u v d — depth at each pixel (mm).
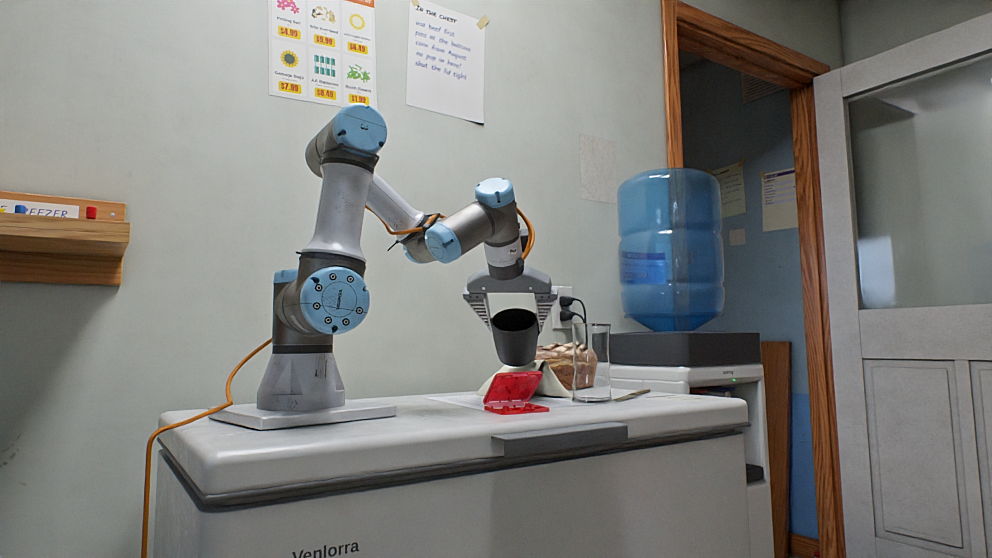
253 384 1229
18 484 1014
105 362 1096
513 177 1635
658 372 1446
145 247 1148
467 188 1552
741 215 3073
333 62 1386
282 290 918
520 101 1672
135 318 1128
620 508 952
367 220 1396
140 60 1173
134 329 1126
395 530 749
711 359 1441
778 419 2777
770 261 2929
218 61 1251
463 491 805
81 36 1124
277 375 900
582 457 924
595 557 915
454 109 1552
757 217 2998
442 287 1485
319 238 845
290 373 904
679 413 1040
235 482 653
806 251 2555
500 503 834
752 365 1529
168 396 1145
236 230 1239
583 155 1781
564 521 890
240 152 1258
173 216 1179
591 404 1072
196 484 685
